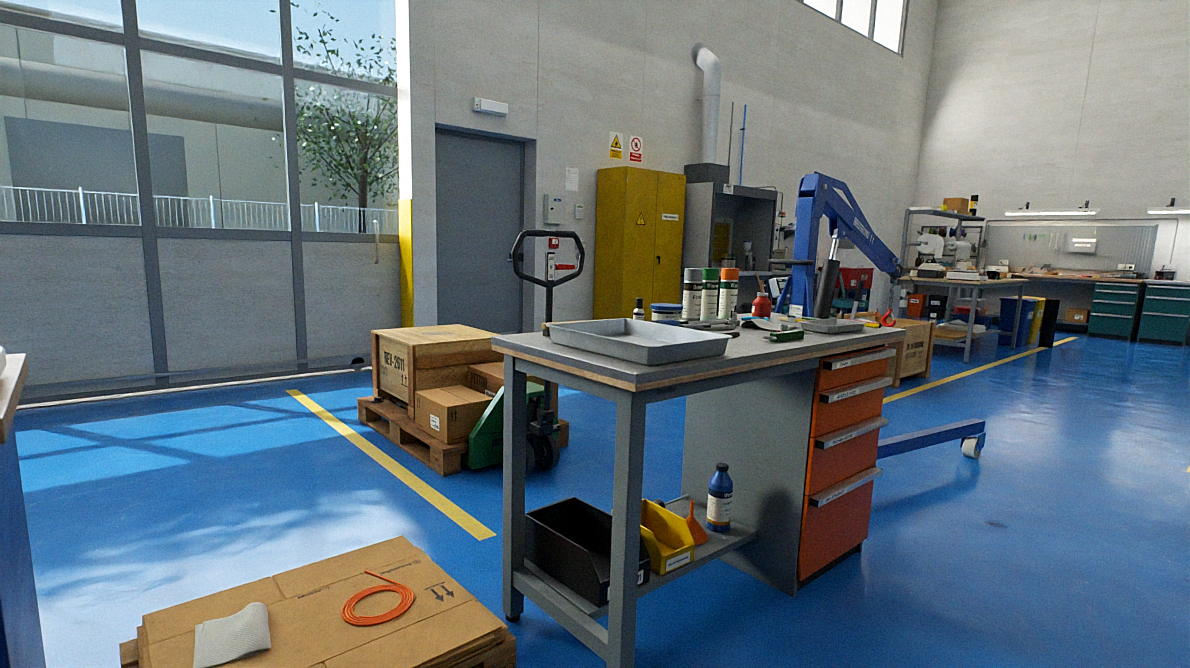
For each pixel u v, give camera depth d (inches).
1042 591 83.86
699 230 257.74
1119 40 359.28
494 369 134.80
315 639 57.44
